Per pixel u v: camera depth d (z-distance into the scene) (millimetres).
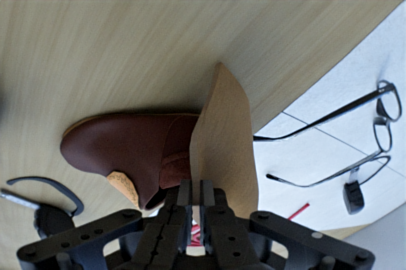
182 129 187
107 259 104
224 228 91
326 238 88
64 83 162
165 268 65
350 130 266
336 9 145
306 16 149
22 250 70
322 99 216
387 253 893
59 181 260
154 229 89
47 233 277
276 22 151
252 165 164
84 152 193
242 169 157
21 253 69
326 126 251
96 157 190
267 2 139
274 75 187
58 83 161
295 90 203
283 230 97
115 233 96
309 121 239
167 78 175
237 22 148
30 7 113
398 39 166
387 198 643
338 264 74
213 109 146
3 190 265
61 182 263
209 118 144
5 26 116
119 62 158
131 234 104
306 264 85
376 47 172
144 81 174
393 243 887
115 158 185
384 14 147
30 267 66
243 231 89
